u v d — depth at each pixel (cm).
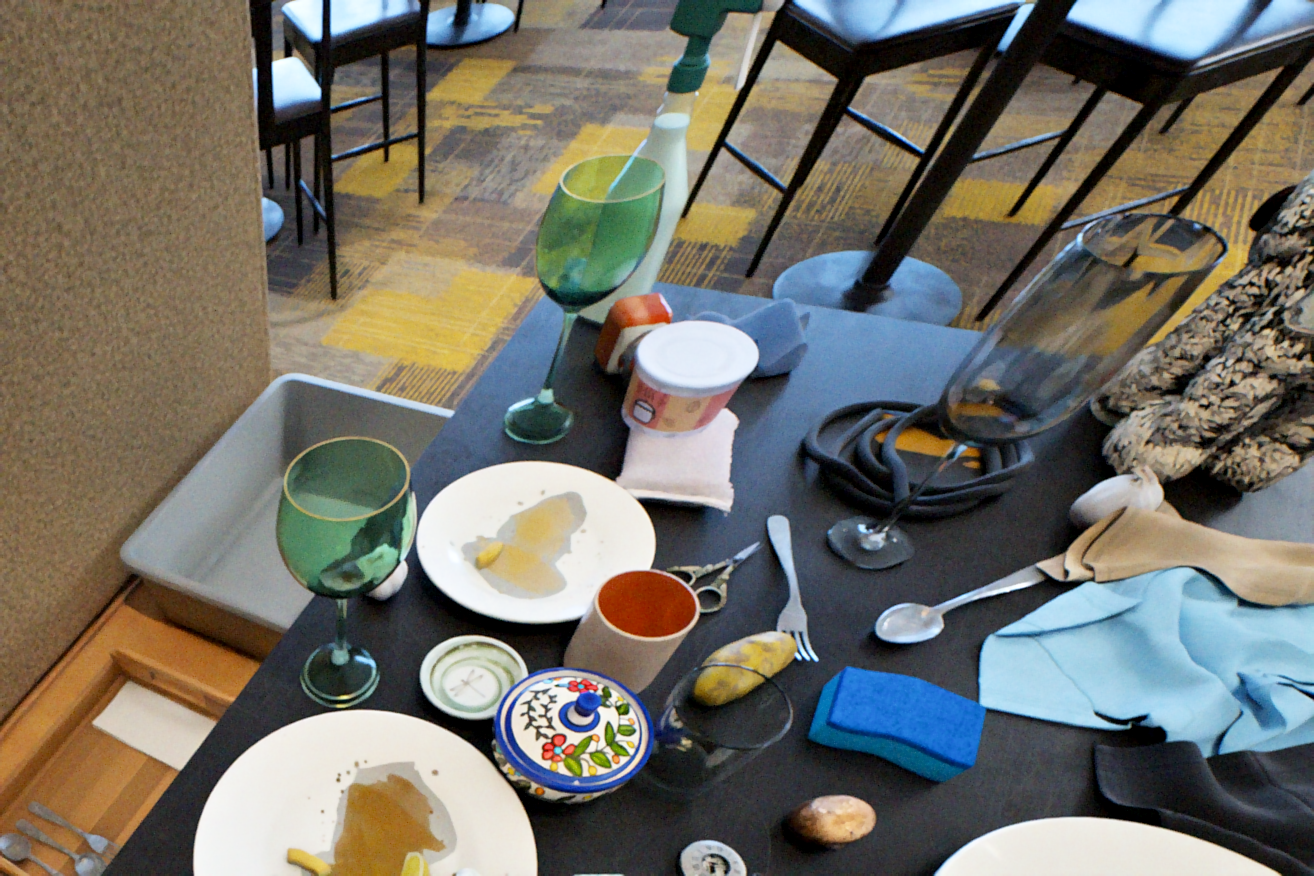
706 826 49.0
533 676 49.9
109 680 99.2
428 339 202.3
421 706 56.9
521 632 58.9
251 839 52.0
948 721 47.2
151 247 80.5
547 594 59.4
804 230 201.2
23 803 93.1
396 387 194.3
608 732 45.9
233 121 82.1
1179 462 53.9
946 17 152.8
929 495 59.0
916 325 69.3
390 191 244.6
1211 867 41.3
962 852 43.2
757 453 64.4
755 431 65.7
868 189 206.0
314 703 58.5
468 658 57.1
